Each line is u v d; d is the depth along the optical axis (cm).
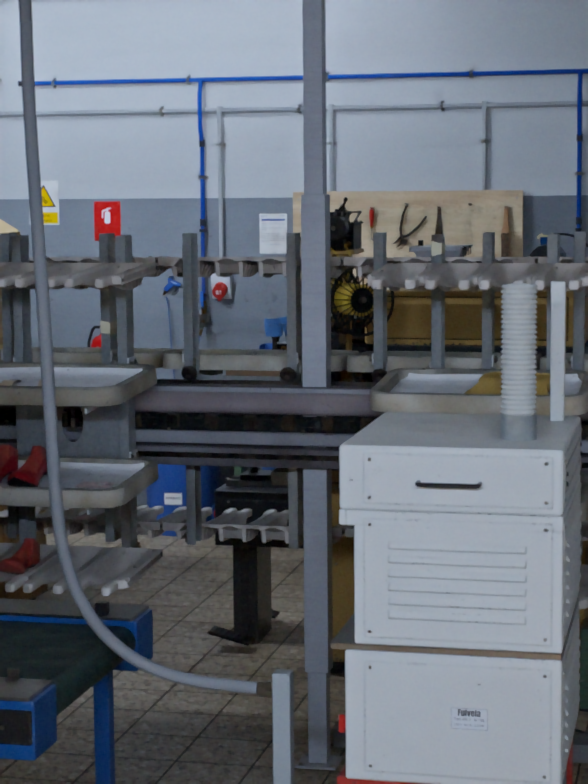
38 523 608.8
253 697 634.7
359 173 931.6
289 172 939.8
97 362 580.6
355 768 359.3
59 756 571.3
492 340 544.9
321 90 534.7
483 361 544.8
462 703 352.6
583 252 534.4
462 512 348.7
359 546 353.8
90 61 956.8
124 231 963.5
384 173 928.7
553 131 907.2
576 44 899.8
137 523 588.8
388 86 923.1
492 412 476.2
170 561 864.6
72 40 957.6
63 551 387.2
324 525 549.1
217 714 614.7
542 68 904.8
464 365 554.2
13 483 520.0
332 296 614.8
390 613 353.5
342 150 932.2
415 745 355.8
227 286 949.6
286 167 939.8
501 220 912.5
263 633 716.8
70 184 967.2
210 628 733.6
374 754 357.9
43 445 554.4
